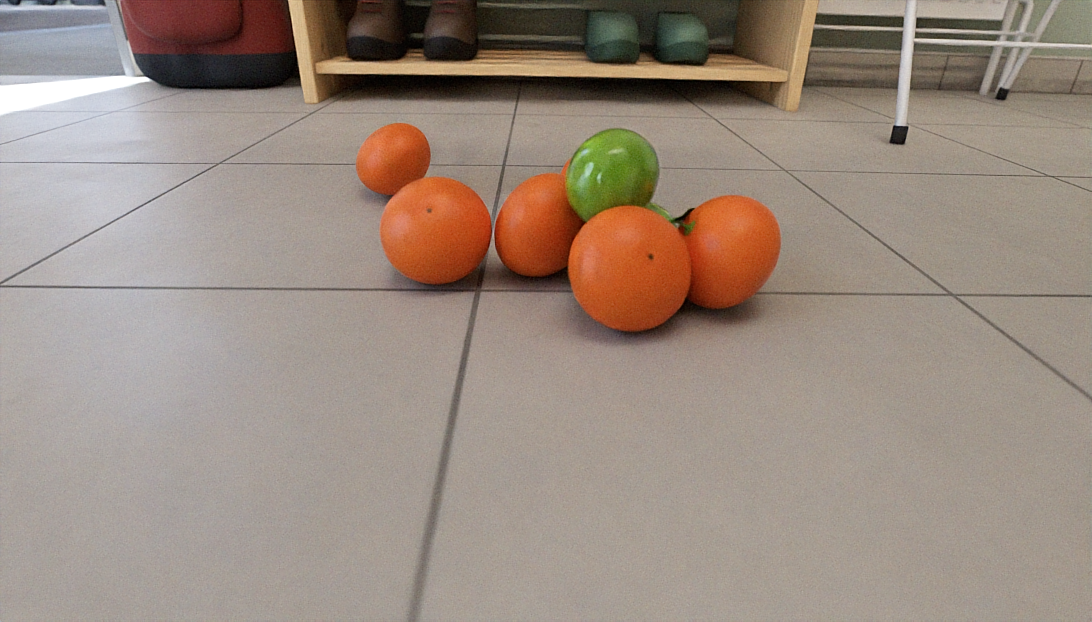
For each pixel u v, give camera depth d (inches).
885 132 33.19
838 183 23.65
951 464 9.37
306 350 11.99
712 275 12.70
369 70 37.22
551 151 27.26
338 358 11.76
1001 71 49.73
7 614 6.76
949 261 16.78
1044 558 7.77
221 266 15.51
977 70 49.67
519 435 9.84
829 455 9.53
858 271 16.02
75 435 9.55
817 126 34.19
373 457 9.30
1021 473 9.20
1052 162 27.86
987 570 7.60
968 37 48.72
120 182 22.03
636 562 7.67
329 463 9.15
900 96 29.92
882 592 7.31
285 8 41.98
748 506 8.55
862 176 24.69
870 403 10.78
